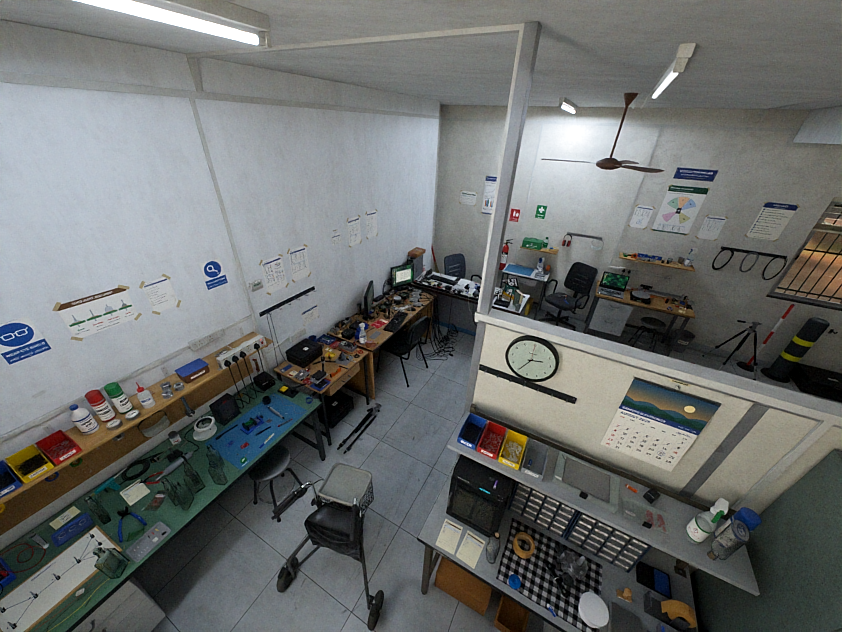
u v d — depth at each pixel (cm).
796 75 165.7
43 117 140.5
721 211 401.1
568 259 514.4
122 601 164.9
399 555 237.4
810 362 425.4
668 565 164.7
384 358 436.6
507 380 170.4
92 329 175.7
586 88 247.5
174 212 194.3
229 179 217.2
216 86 195.0
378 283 420.0
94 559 164.2
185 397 231.7
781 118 344.9
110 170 164.2
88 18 118.7
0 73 127.2
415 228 466.1
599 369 142.7
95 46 147.9
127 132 165.8
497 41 125.9
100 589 155.0
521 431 174.0
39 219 147.8
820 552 105.7
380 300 416.7
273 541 242.2
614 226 463.6
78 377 176.3
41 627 142.8
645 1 82.4
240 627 200.6
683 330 478.0
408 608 211.5
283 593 215.8
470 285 465.5
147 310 196.4
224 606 209.0
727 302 439.6
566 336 143.3
